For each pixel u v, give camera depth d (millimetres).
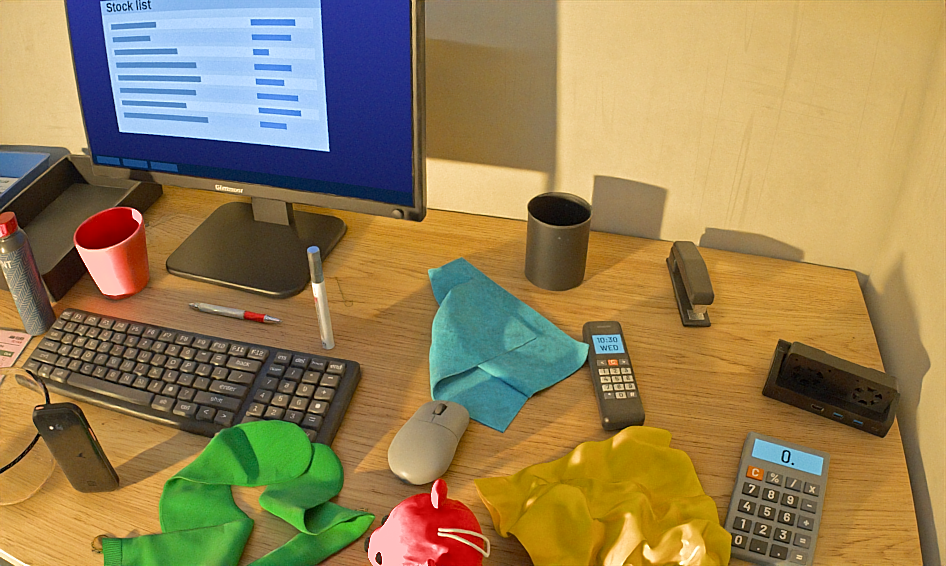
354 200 835
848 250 904
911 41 698
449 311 831
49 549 573
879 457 643
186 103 833
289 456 672
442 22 877
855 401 680
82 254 833
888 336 812
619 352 768
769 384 719
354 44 724
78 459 597
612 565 540
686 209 946
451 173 1014
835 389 685
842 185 849
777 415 707
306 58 750
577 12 822
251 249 960
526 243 893
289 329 843
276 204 990
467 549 451
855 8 703
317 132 798
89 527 600
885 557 541
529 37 860
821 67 765
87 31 818
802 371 695
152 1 765
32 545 573
